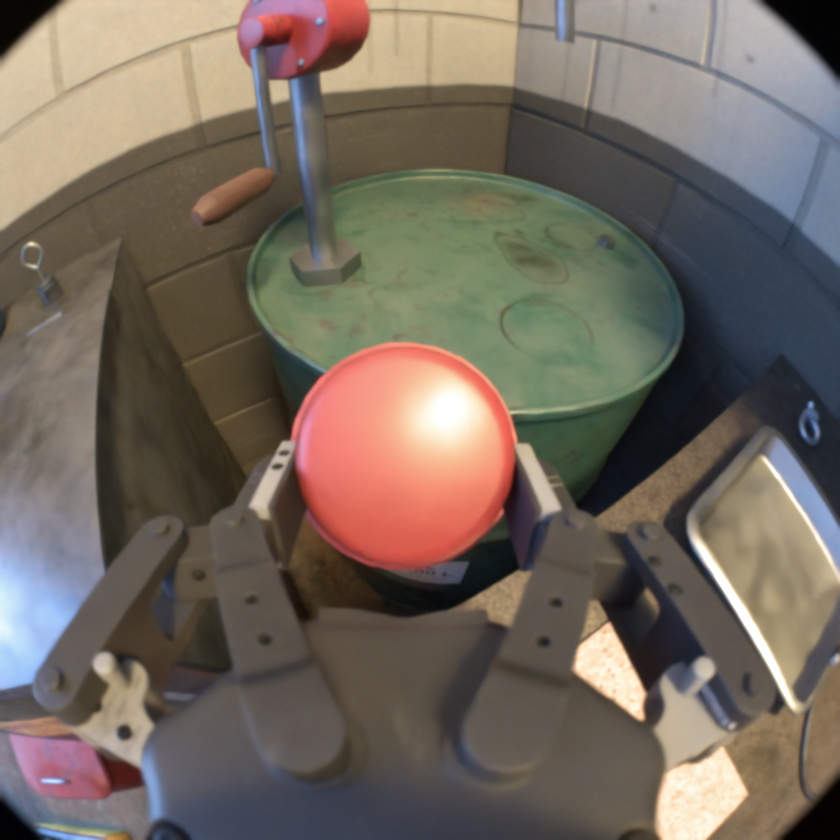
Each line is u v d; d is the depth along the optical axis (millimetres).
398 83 523
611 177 543
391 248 499
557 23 236
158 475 371
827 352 320
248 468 1104
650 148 443
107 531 211
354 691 54
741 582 224
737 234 390
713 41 220
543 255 499
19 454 230
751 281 404
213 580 87
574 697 51
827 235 251
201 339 735
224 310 717
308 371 376
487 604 236
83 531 199
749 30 152
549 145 620
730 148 322
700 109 324
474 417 113
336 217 560
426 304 427
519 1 427
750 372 463
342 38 225
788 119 208
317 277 440
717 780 134
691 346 558
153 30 259
